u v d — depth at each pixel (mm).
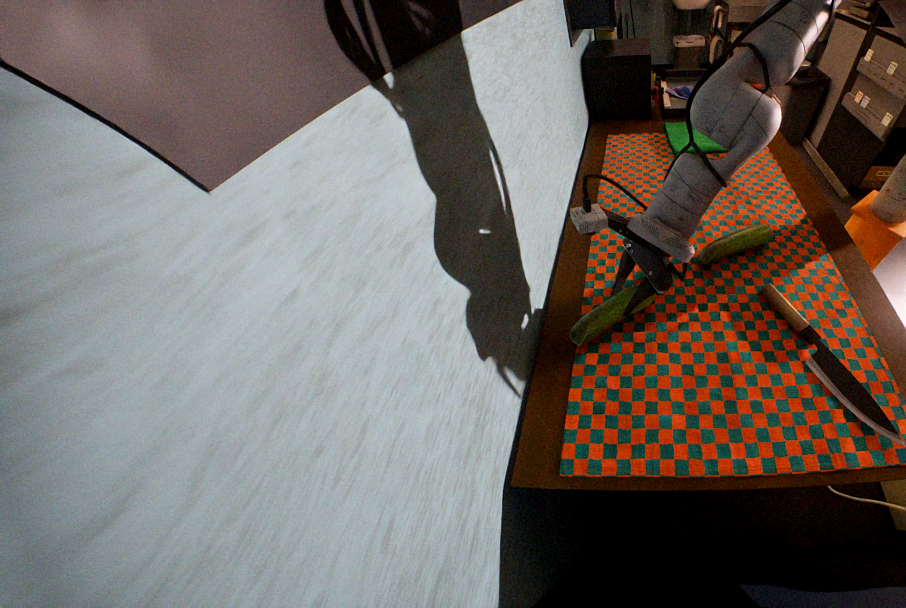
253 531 115
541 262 530
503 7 365
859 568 574
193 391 100
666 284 403
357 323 179
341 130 165
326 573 144
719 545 846
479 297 326
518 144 432
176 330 96
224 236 111
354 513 166
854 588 462
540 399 428
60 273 75
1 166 70
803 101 1994
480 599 290
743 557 754
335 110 160
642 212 680
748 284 539
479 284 327
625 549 852
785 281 539
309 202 148
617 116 1005
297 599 128
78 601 78
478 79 319
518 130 431
